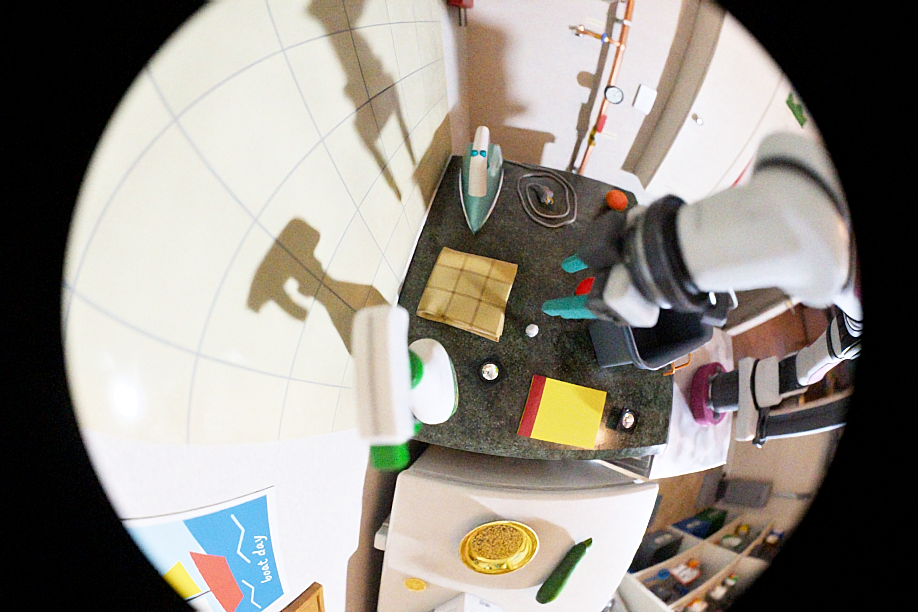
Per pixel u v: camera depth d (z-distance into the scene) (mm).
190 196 54
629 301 113
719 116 214
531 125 725
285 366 164
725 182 406
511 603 207
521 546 280
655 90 359
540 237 458
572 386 340
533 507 317
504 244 453
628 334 245
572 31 290
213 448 79
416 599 219
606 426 315
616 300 119
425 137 371
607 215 124
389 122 238
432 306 397
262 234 121
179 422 52
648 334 366
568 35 312
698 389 336
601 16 187
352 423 295
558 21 270
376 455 93
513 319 395
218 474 75
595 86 469
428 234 471
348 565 235
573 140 732
